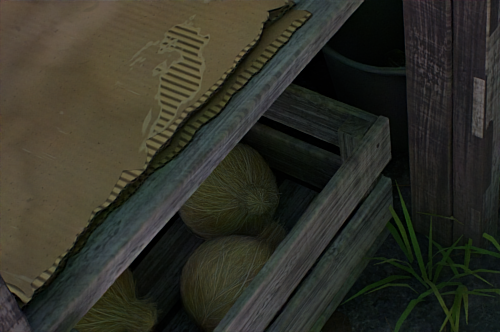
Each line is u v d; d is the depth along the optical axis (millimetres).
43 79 779
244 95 755
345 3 808
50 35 810
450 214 1154
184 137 731
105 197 691
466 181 1092
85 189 699
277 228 1156
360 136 1061
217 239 1119
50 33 812
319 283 1081
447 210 1148
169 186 709
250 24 782
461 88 992
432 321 1138
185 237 1249
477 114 1004
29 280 657
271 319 1012
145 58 774
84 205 690
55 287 668
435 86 1011
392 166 1288
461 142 1050
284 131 1353
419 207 1178
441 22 942
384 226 1180
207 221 1160
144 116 735
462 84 987
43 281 655
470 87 983
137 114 737
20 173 718
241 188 1141
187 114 731
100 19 814
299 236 995
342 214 1064
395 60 1340
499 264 1173
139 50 782
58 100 760
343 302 1171
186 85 749
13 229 687
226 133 735
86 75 773
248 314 964
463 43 946
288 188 1275
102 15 816
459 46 952
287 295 1023
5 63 797
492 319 1128
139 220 693
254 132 1229
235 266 1077
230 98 751
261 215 1128
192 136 731
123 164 708
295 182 1295
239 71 765
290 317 1050
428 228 1197
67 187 703
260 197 1120
